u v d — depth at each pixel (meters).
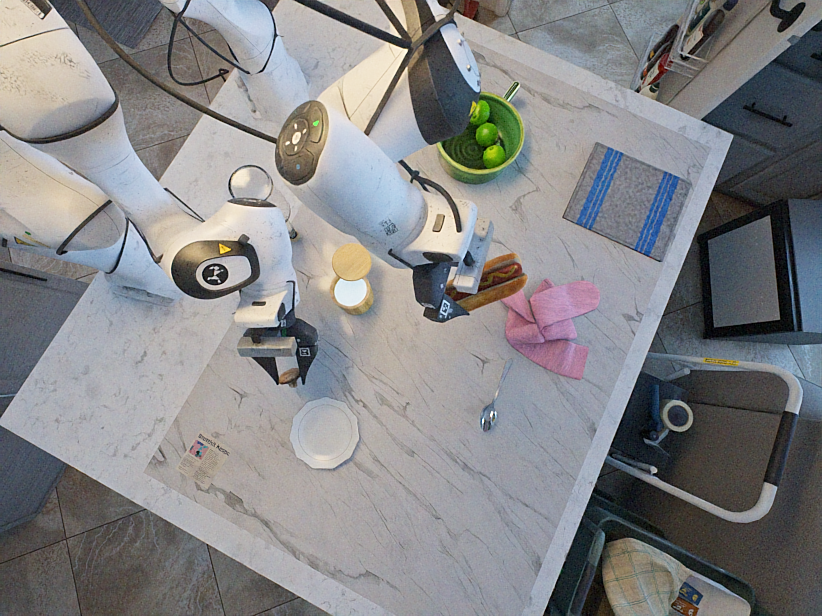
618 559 0.871
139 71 0.288
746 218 1.564
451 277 0.854
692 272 1.814
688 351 1.751
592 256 0.866
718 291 1.683
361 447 0.791
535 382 0.817
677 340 1.759
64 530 1.598
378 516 0.770
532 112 0.925
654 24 2.042
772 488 0.794
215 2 0.607
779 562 0.940
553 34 2.025
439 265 0.446
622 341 0.834
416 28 0.278
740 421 1.210
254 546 0.759
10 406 0.799
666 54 1.462
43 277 1.301
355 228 0.330
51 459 1.550
